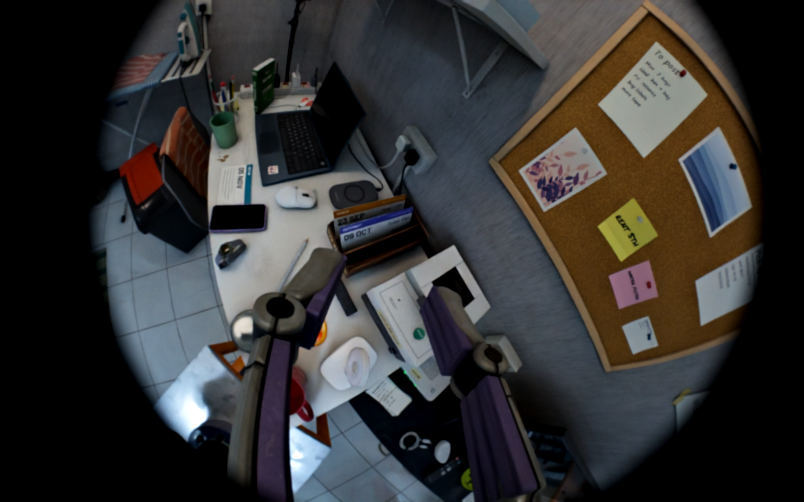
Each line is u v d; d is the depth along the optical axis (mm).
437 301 72
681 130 131
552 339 364
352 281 452
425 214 611
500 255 440
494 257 454
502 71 327
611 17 152
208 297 623
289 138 542
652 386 162
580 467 132
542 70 273
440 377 543
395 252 477
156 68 254
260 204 409
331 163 564
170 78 301
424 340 344
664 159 162
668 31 93
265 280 346
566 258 314
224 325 610
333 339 358
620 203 228
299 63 940
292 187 459
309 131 596
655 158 173
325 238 473
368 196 592
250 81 822
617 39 155
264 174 445
